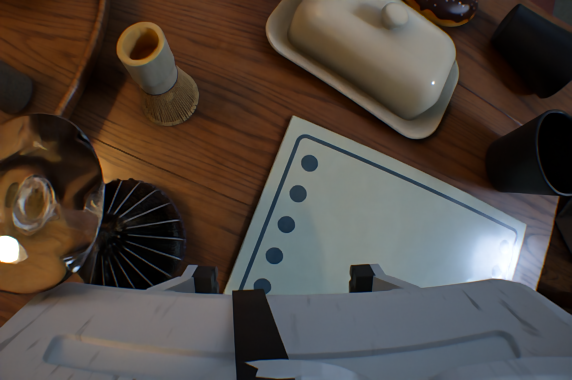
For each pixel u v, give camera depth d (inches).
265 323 3.79
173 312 4.48
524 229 13.10
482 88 13.74
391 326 4.08
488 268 12.70
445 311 4.26
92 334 3.77
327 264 12.01
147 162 11.92
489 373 2.44
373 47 10.74
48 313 4.07
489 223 12.89
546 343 3.09
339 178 12.36
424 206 12.62
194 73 12.39
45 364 3.07
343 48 11.11
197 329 4.12
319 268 11.97
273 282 11.75
